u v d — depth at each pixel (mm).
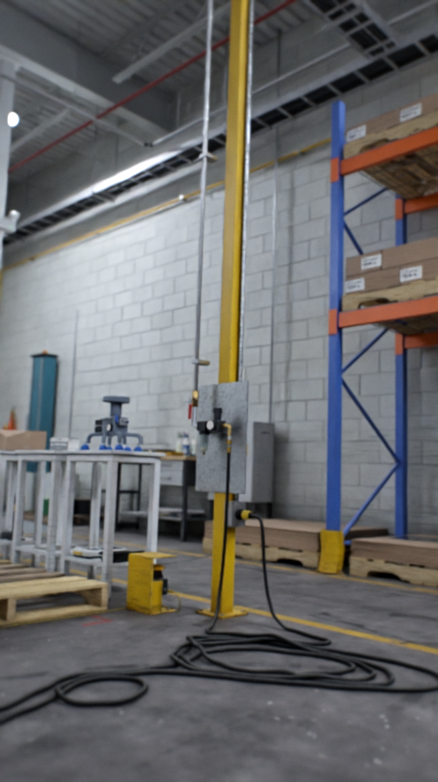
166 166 7887
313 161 6739
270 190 7114
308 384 6463
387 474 5397
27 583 3131
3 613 2853
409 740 1704
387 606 3522
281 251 6905
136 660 2349
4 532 4563
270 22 7135
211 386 3348
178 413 7746
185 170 8161
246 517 3124
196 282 7784
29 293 10571
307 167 6786
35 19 7168
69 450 3799
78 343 9403
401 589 4095
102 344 8985
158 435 7953
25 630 2733
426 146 4611
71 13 7043
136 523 7819
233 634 2686
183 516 6589
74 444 4249
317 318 6478
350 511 5972
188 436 7581
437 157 5009
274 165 7115
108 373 8813
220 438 3262
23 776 1433
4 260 11299
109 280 9039
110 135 9430
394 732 1755
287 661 2401
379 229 6093
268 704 1939
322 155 6665
